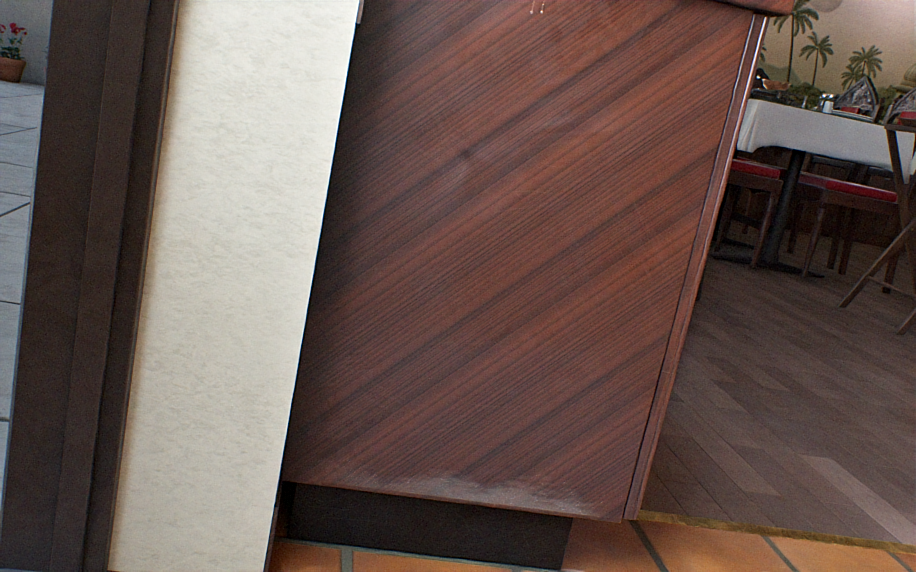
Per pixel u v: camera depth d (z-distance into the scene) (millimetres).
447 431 998
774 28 6511
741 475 1515
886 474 1671
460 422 997
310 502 1020
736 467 1548
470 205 940
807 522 1374
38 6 6113
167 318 847
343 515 1029
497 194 941
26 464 842
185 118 806
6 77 5958
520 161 935
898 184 3486
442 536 1051
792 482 1531
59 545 852
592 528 1210
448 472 1010
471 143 924
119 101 763
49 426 836
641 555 1162
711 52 932
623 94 931
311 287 861
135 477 881
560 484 1031
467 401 992
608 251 970
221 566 915
